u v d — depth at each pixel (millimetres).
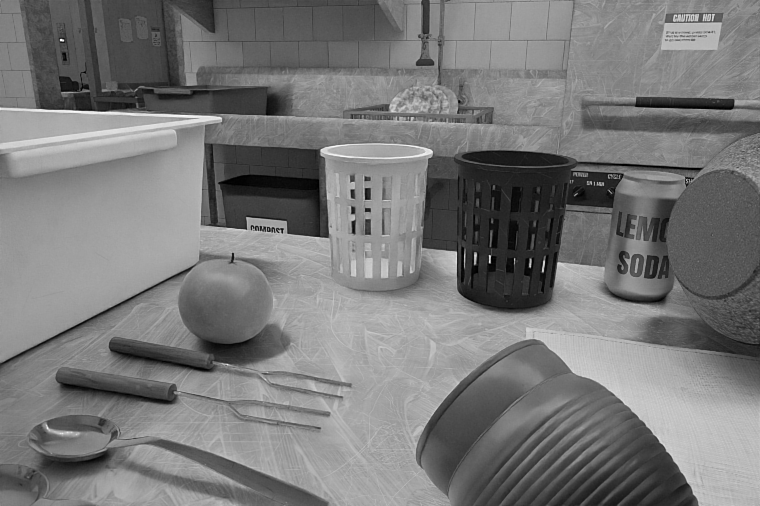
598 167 1895
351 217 662
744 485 321
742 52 1673
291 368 441
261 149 3050
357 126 2116
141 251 568
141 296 576
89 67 4900
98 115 674
